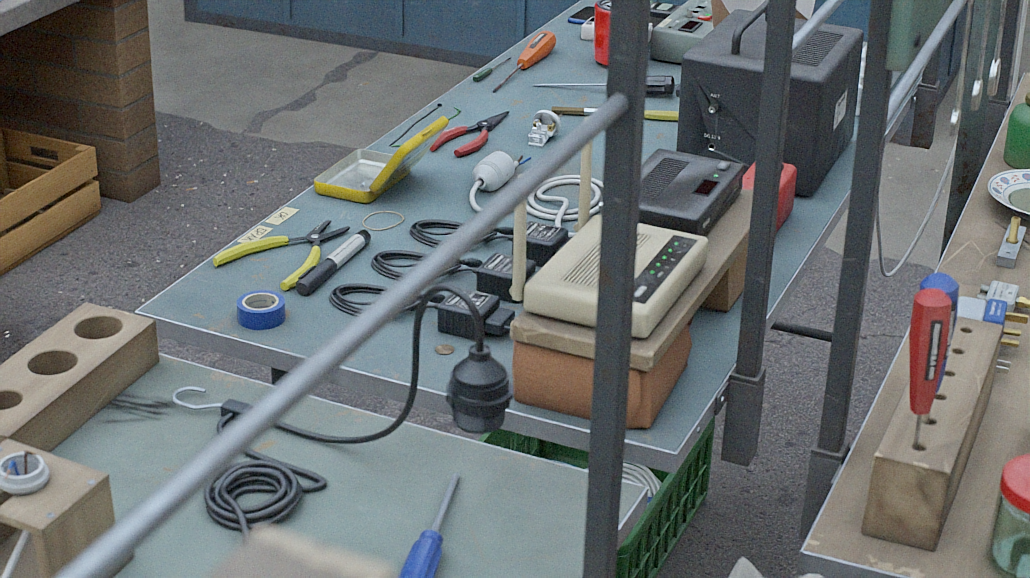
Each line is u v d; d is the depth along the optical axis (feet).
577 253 4.658
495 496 4.135
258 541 1.265
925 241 11.188
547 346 4.467
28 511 3.553
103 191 11.647
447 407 4.674
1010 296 5.127
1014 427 4.506
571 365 4.477
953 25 13.570
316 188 5.896
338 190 5.854
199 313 5.070
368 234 5.515
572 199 5.901
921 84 7.068
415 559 3.759
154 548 3.896
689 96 5.952
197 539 3.936
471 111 6.692
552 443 8.602
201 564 3.844
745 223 5.100
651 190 5.051
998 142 6.506
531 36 7.595
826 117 5.857
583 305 4.419
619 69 3.130
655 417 4.516
